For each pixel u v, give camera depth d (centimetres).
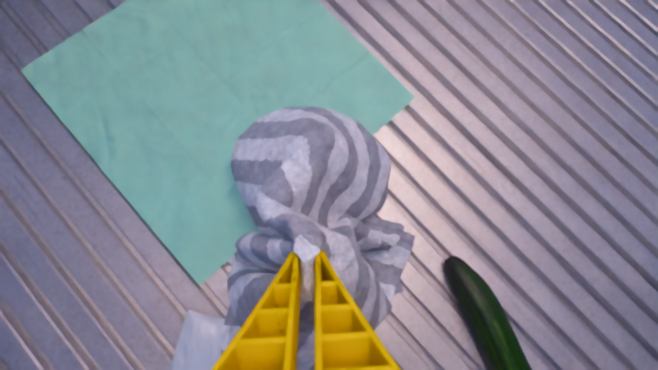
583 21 47.5
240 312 28.0
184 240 36.9
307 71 42.2
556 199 40.7
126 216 37.1
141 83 40.4
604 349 37.3
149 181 38.0
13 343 33.8
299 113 32.2
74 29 41.5
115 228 37.9
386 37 44.1
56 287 35.1
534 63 44.6
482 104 42.8
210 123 39.9
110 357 34.1
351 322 14.2
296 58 42.5
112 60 40.8
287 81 41.7
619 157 43.1
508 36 45.3
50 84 39.7
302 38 43.1
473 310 34.1
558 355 36.9
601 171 42.7
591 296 39.7
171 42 41.7
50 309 35.4
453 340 37.6
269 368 13.0
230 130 39.9
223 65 41.5
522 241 39.3
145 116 39.6
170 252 37.2
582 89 44.3
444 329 37.4
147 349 34.4
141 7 42.6
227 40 42.4
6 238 35.9
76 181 38.8
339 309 13.8
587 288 39.6
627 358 37.3
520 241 39.3
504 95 43.3
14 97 39.2
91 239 36.4
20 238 35.9
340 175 28.6
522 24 45.8
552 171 41.5
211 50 41.9
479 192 40.3
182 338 33.6
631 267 39.5
